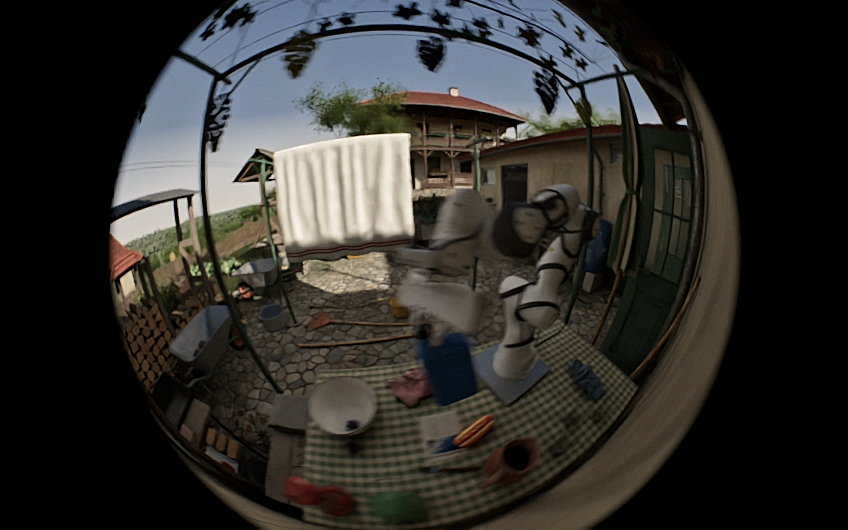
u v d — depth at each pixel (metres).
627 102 0.476
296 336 1.876
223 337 1.032
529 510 0.110
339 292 2.918
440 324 0.353
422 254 0.316
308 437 0.395
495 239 0.338
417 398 0.596
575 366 0.585
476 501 0.219
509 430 0.443
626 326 0.950
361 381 0.591
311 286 3.099
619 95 0.509
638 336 0.814
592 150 0.753
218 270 0.521
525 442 0.291
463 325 0.311
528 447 0.280
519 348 0.608
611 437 0.230
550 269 0.557
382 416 0.538
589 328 1.689
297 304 2.524
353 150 1.513
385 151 1.576
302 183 1.497
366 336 1.989
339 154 1.500
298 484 0.134
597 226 0.457
